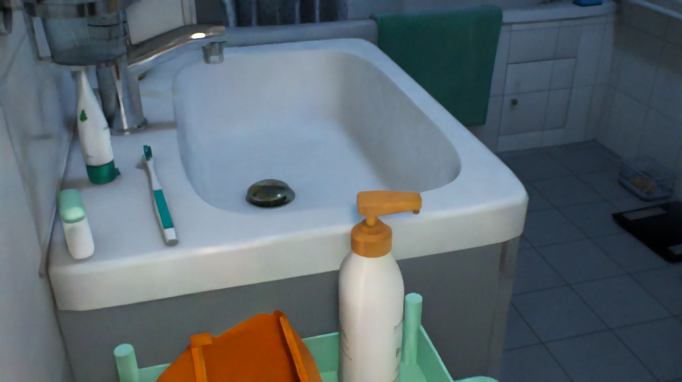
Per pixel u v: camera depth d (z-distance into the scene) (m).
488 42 2.395
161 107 0.860
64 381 0.579
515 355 1.663
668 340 1.708
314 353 0.607
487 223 0.638
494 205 0.635
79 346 0.599
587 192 2.392
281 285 0.627
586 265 1.999
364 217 0.617
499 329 0.734
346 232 0.601
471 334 0.726
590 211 2.275
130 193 0.660
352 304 0.489
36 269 0.533
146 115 0.836
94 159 0.660
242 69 1.064
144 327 0.608
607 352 1.671
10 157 0.500
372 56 1.043
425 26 2.301
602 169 2.550
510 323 1.769
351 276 0.495
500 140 2.655
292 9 2.300
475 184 0.672
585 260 2.021
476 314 0.714
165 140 0.770
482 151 0.740
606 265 1.998
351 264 0.499
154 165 0.714
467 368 0.751
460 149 0.746
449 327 0.712
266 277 0.599
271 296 0.630
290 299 0.637
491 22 2.359
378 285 0.486
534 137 2.692
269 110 1.088
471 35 2.366
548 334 1.730
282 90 1.091
